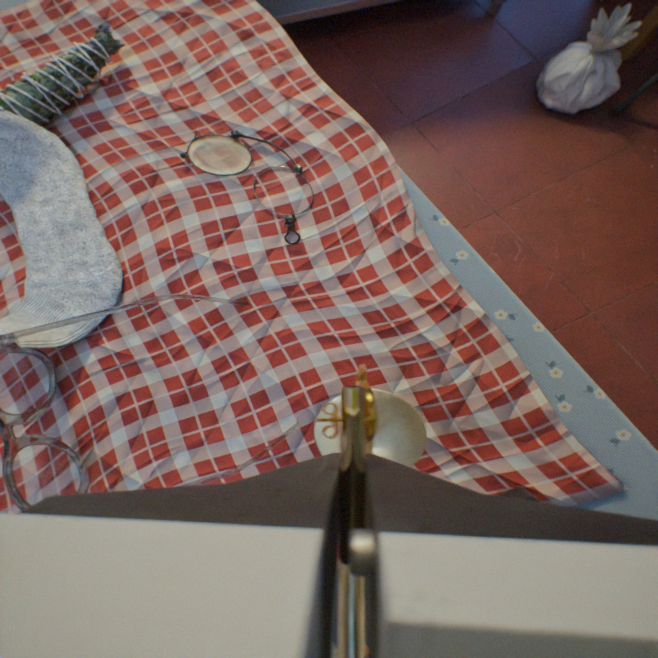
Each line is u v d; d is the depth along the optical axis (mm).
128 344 251
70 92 270
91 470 242
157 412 242
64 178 265
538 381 220
